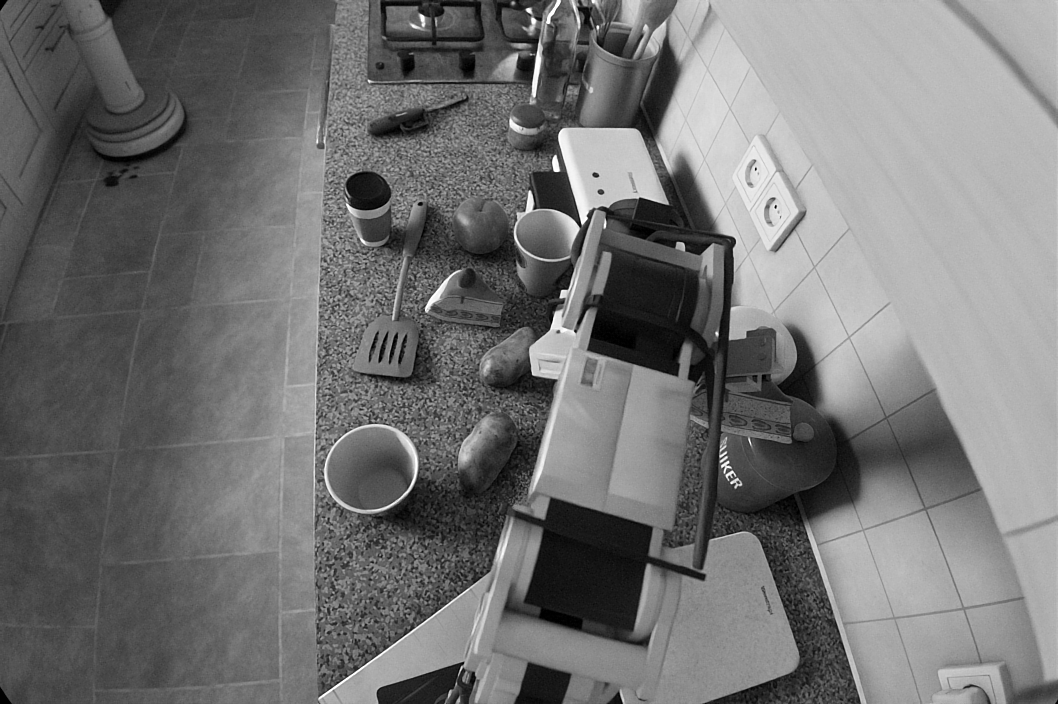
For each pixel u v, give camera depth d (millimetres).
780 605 614
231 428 1550
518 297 804
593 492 244
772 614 607
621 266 287
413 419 689
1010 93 115
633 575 233
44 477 1392
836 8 168
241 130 2154
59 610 1234
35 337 1592
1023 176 116
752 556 639
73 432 1469
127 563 1326
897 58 148
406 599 585
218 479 1473
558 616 263
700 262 331
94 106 1931
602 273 286
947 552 474
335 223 828
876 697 562
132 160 1989
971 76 125
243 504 1450
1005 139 119
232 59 2383
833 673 596
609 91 933
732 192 797
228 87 2280
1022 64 116
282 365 1669
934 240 144
